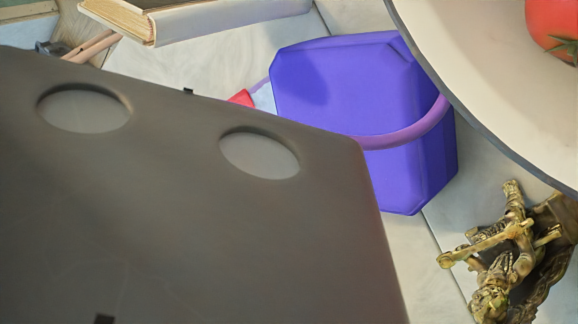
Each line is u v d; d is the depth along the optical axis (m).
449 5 0.184
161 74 0.428
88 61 2.136
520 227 0.232
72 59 1.511
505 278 0.233
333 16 0.297
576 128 0.179
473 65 0.182
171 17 0.216
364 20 0.286
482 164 0.284
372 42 0.238
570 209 0.250
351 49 0.245
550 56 0.195
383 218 0.348
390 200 0.272
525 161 0.180
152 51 0.421
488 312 0.213
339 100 0.261
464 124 0.279
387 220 0.347
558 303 0.294
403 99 0.239
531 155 0.178
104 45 1.570
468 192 0.298
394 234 0.349
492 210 0.294
